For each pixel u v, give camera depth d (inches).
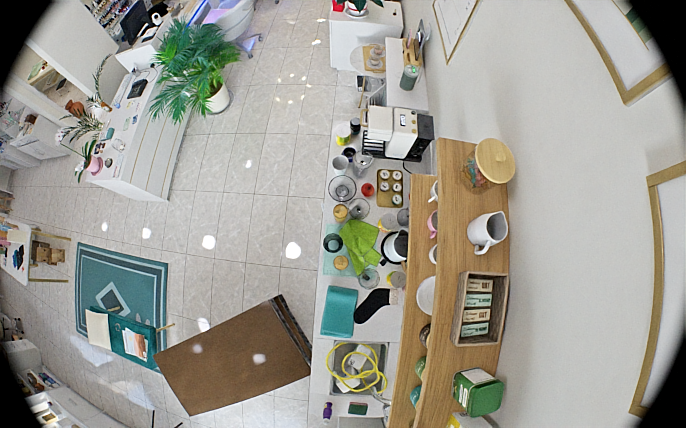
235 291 82.51
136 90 62.15
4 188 84.19
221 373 61.32
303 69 97.95
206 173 89.70
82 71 52.86
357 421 60.51
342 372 48.60
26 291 77.16
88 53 52.08
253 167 90.04
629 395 5.40
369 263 49.38
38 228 84.83
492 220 21.75
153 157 73.89
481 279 21.53
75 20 38.03
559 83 14.08
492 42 23.53
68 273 81.20
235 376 61.31
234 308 81.48
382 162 53.09
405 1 70.77
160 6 71.75
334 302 47.36
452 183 23.68
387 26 70.38
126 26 46.74
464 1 27.51
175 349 62.06
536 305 17.13
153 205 87.51
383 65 73.90
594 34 8.23
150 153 71.85
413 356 31.07
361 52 75.16
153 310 80.14
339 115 93.78
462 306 19.82
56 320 75.99
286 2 107.94
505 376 18.68
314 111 94.06
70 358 72.66
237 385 60.80
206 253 84.60
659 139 5.82
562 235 15.14
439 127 45.78
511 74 21.04
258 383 61.14
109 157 59.64
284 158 90.63
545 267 16.82
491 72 25.18
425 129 43.35
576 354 11.10
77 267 81.80
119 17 58.76
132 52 56.03
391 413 29.47
